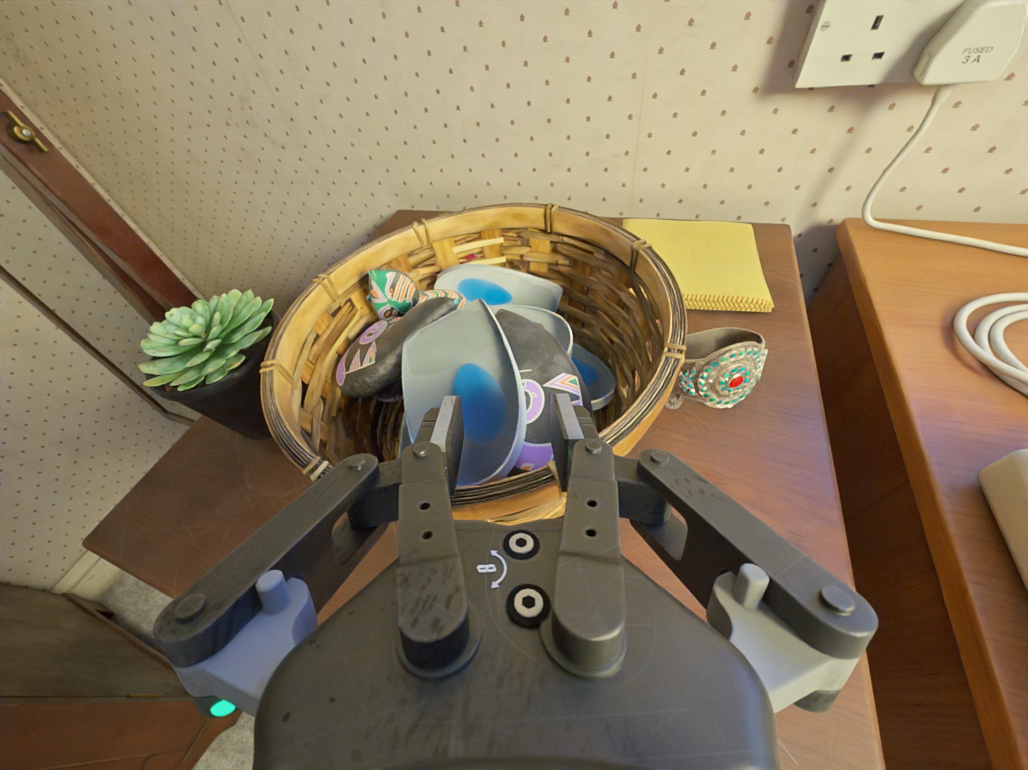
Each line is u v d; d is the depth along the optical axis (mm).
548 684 60
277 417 199
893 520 286
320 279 277
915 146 373
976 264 347
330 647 66
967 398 268
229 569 80
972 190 383
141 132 714
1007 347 289
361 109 537
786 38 349
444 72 466
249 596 76
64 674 589
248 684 67
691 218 499
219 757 768
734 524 88
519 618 69
